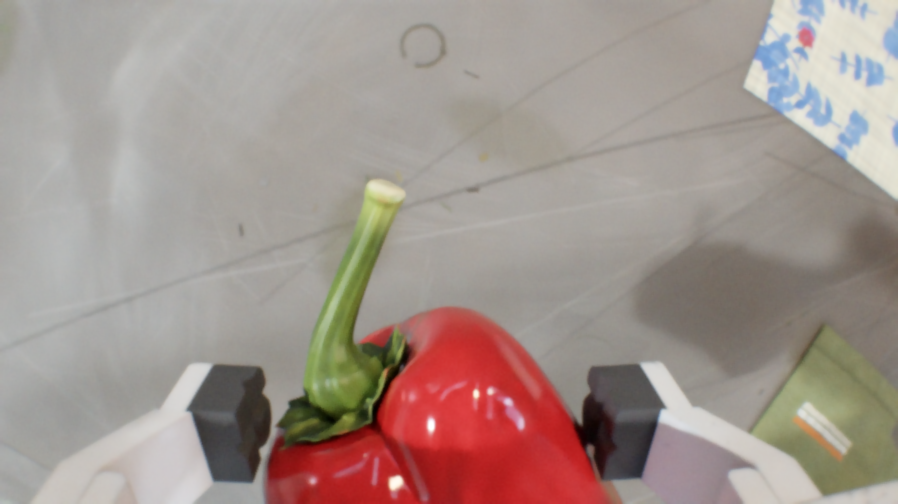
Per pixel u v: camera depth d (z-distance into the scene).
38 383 0.355
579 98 0.352
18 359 0.351
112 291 0.350
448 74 0.345
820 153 0.369
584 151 0.357
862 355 0.397
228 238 0.350
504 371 0.084
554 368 0.378
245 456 0.088
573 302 0.372
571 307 0.372
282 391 0.368
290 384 0.367
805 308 0.386
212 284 0.354
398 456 0.081
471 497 0.078
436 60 0.342
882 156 0.370
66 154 0.333
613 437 0.089
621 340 0.378
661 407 0.087
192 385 0.089
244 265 0.354
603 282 0.371
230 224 0.349
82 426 0.362
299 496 0.081
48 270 0.344
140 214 0.344
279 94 0.339
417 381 0.081
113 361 0.357
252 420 0.095
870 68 0.359
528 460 0.082
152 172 0.340
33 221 0.338
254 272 0.355
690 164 0.363
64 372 0.355
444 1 0.337
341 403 0.094
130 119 0.334
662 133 0.359
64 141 0.332
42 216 0.338
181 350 0.359
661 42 0.350
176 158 0.340
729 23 0.350
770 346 0.388
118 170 0.338
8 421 0.358
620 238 0.367
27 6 0.314
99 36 0.323
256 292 0.357
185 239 0.348
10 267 0.341
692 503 0.083
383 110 0.345
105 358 0.356
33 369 0.353
